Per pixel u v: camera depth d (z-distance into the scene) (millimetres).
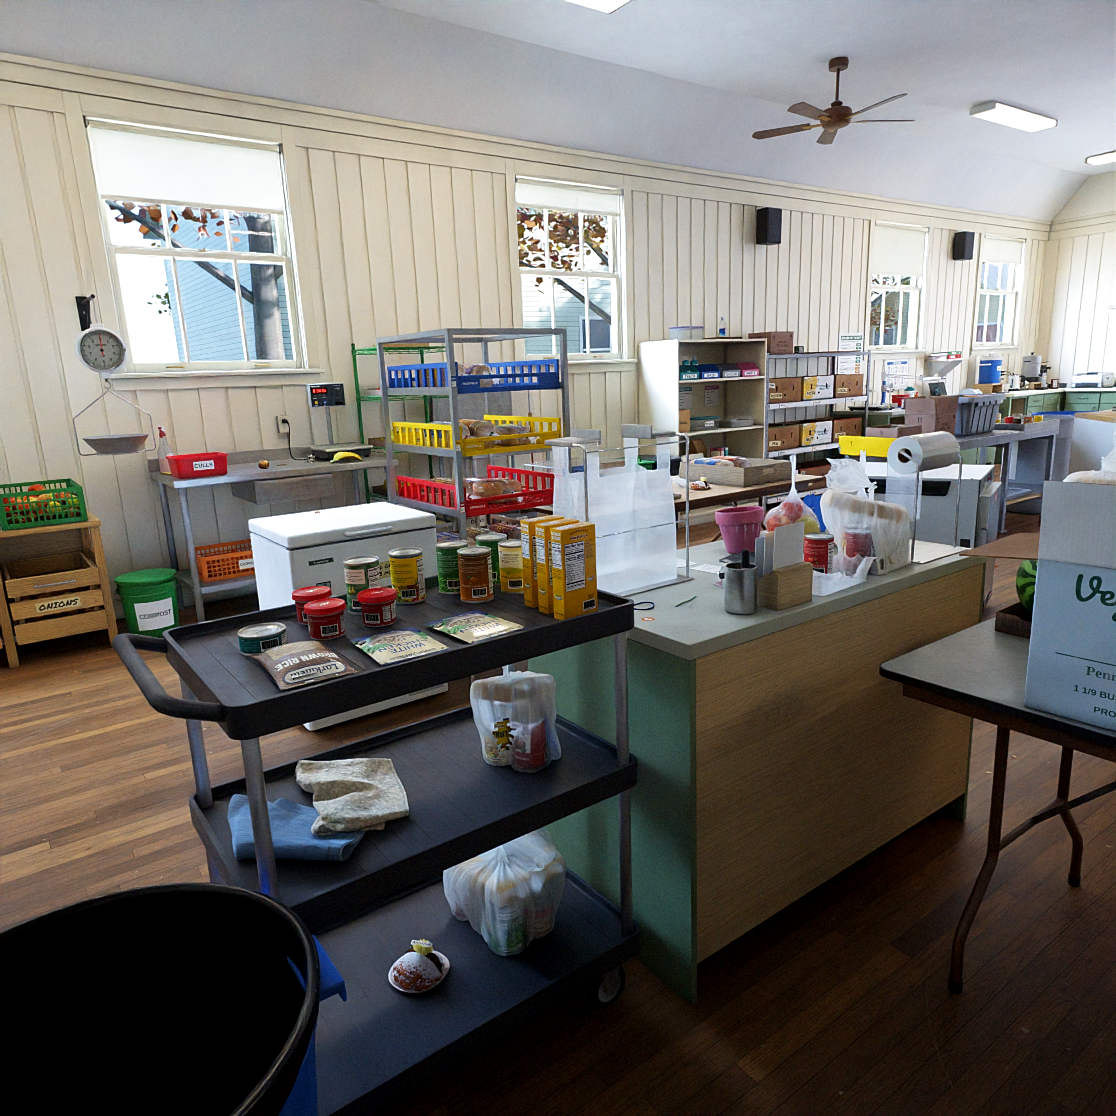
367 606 1581
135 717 3538
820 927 2053
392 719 3400
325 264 5477
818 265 8522
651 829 1829
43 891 2340
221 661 1428
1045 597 1493
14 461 4625
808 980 1881
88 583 4372
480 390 3362
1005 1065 1645
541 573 1622
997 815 1813
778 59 6137
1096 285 10944
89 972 1175
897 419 9417
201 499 5247
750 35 5671
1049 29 5851
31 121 4433
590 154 6553
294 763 1752
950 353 9789
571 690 1999
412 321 5914
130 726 3446
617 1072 1657
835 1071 1642
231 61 4840
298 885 1359
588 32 5499
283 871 1399
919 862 2302
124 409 4907
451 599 1767
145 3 4432
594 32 5503
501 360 6430
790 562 1856
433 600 1765
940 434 2252
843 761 2034
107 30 4445
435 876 2025
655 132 6749
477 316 6224
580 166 6533
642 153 6854
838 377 8284
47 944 1142
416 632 1520
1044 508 1459
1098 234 10834
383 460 5191
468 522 6080
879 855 2340
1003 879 2216
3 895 2332
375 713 3469
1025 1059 1657
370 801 1580
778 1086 1612
